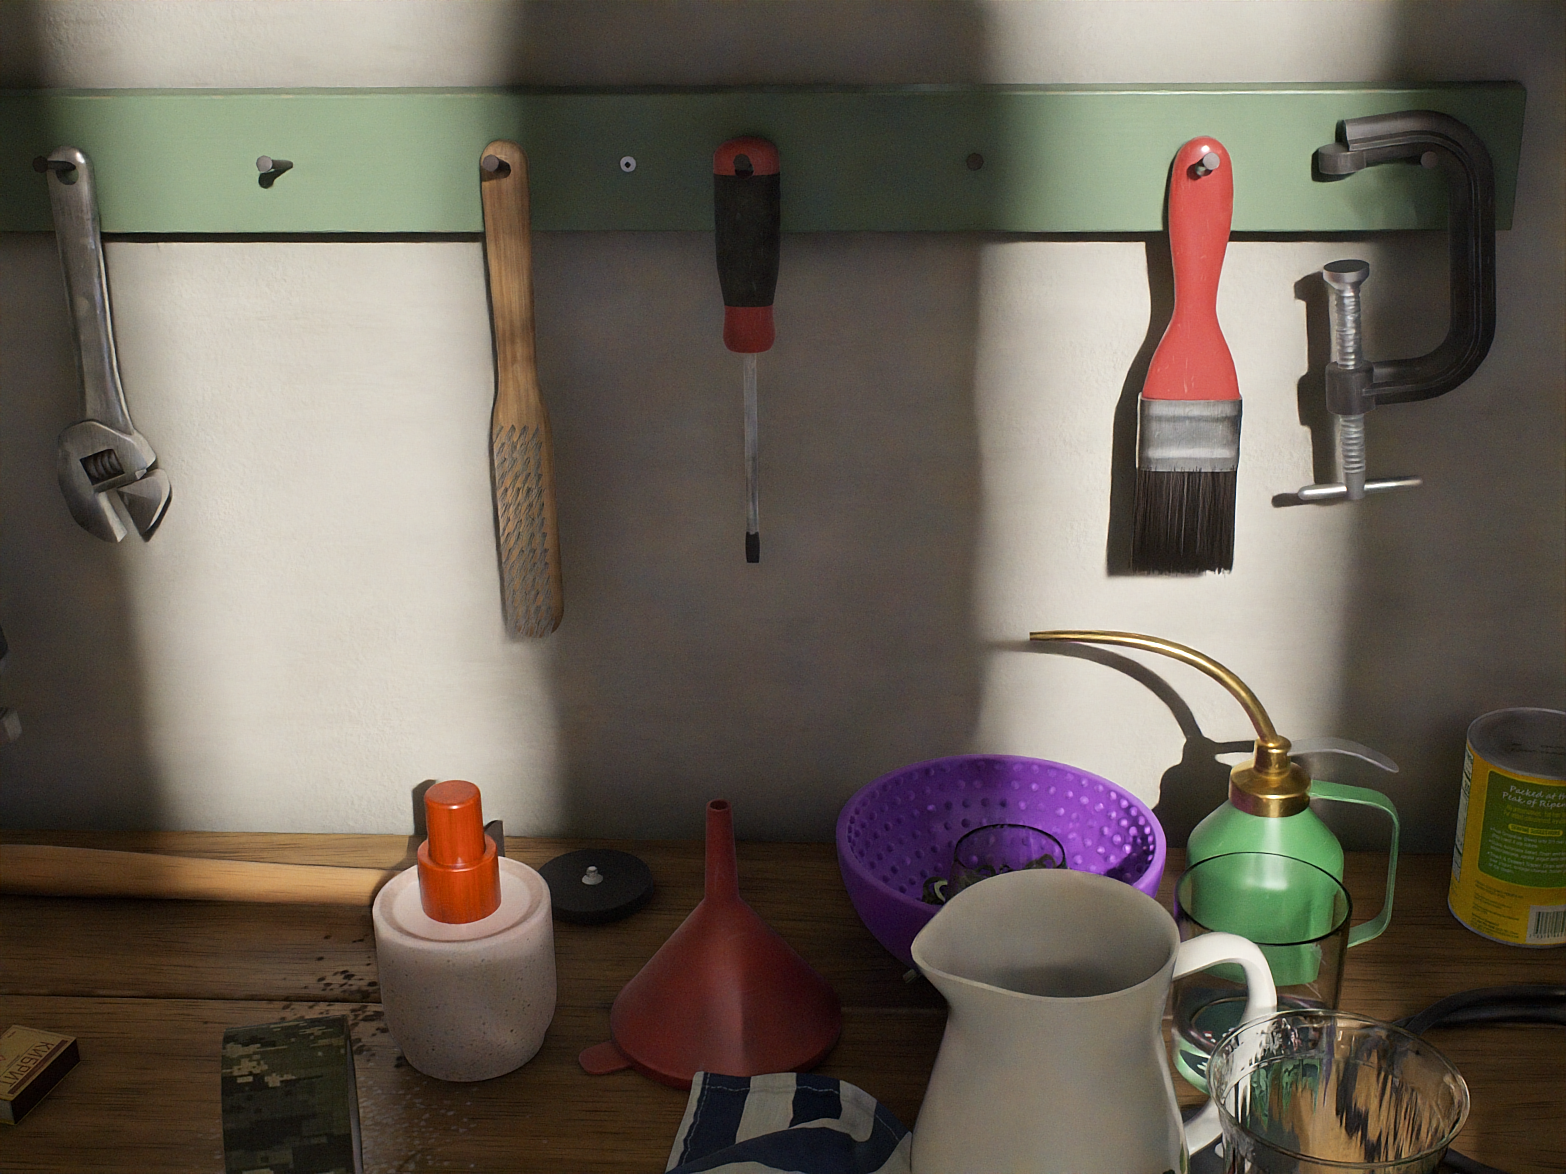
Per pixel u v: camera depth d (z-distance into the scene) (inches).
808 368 47.82
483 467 49.21
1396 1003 45.57
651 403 48.36
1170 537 46.33
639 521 49.48
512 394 46.32
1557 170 45.14
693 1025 43.55
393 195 45.46
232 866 49.51
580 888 49.42
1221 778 51.10
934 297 47.02
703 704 51.19
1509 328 46.50
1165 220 44.66
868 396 47.98
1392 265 46.13
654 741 51.66
